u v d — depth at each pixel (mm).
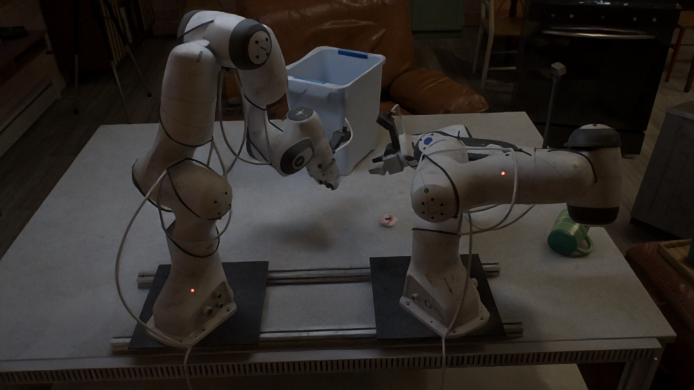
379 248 1668
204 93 1178
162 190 1225
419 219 1324
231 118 2807
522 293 1498
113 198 1921
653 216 2762
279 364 1338
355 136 1976
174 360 1340
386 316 1389
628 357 1358
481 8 4509
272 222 1787
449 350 1347
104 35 3856
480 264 1543
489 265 1548
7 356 1356
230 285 1494
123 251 1681
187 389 1889
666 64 4874
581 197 1180
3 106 3824
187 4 5419
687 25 4316
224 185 1211
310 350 1356
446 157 1243
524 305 1462
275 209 1847
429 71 3213
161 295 1351
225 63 1221
